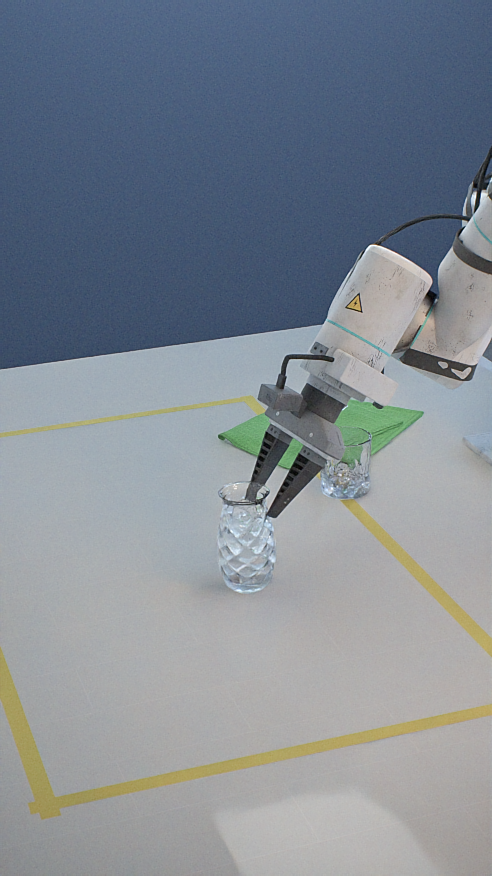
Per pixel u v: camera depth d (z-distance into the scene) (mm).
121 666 1819
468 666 1790
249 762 1620
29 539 2161
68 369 2853
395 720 1687
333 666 1801
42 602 1980
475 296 1946
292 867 1453
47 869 1464
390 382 1929
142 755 1641
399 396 2652
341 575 2021
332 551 2089
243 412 2606
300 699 1735
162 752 1645
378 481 2308
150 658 1835
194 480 2338
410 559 2057
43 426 2578
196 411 2619
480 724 1673
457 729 1665
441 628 1877
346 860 1460
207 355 2900
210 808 1547
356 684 1761
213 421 2571
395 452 2414
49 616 1944
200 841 1496
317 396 1936
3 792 1586
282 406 1906
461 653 1818
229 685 1769
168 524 2191
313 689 1754
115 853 1484
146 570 2056
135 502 2269
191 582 2018
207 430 2533
